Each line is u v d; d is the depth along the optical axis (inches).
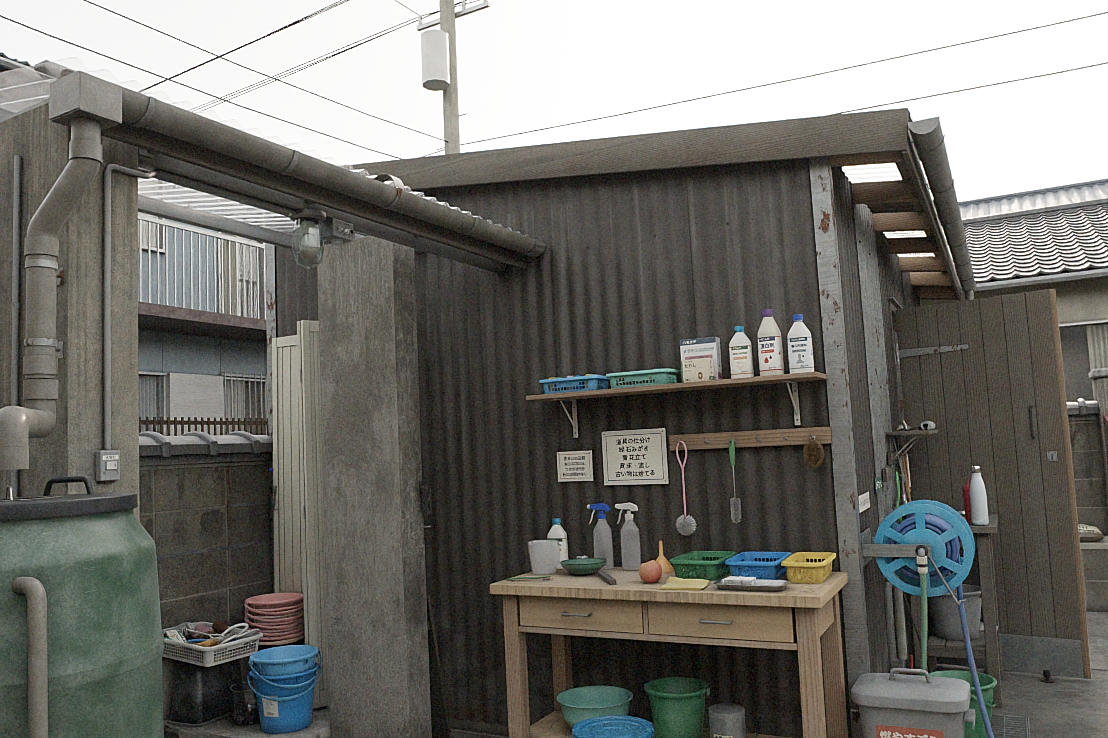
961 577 114.40
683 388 124.98
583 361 140.08
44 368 71.31
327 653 145.84
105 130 77.37
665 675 130.09
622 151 134.84
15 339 79.80
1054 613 159.26
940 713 101.53
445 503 152.11
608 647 134.82
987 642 145.90
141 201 133.84
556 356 142.73
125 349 81.73
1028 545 162.36
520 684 121.57
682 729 114.80
